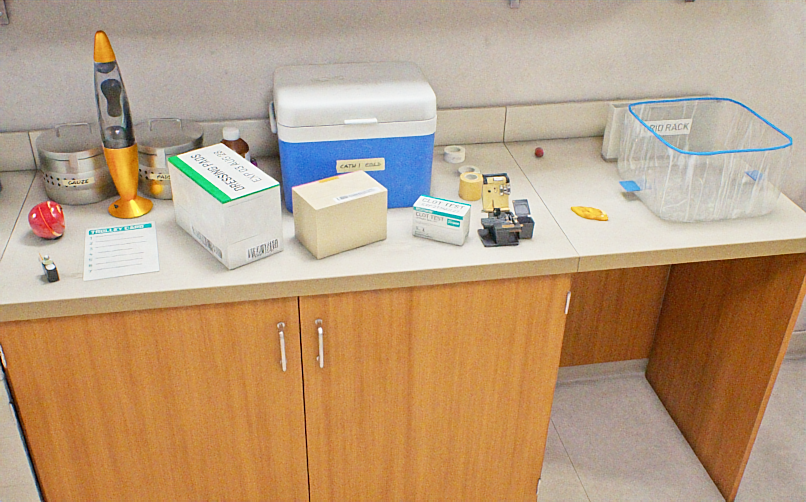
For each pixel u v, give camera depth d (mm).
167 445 1886
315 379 1860
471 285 1796
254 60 2042
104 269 1701
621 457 2521
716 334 2362
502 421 2036
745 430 2255
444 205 1801
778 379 2840
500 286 1811
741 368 2250
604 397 2746
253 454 1948
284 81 1869
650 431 2617
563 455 2523
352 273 1709
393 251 1783
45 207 1758
